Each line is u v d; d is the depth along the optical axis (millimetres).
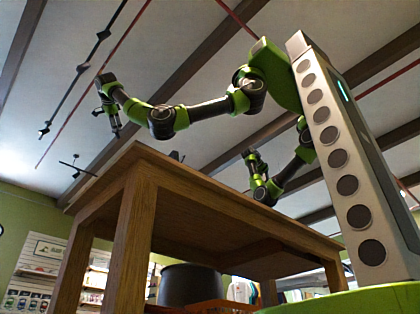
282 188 1396
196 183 1150
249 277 1952
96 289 5585
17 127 4185
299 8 2854
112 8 2828
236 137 4444
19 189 5495
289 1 2798
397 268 579
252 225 1289
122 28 2999
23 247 5073
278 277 1966
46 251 5297
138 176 958
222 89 3683
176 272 1863
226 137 4441
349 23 2982
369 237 647
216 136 4419
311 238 1632
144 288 785
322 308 558
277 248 1558
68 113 3927
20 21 2698
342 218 719
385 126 4274
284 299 5032
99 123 4150
